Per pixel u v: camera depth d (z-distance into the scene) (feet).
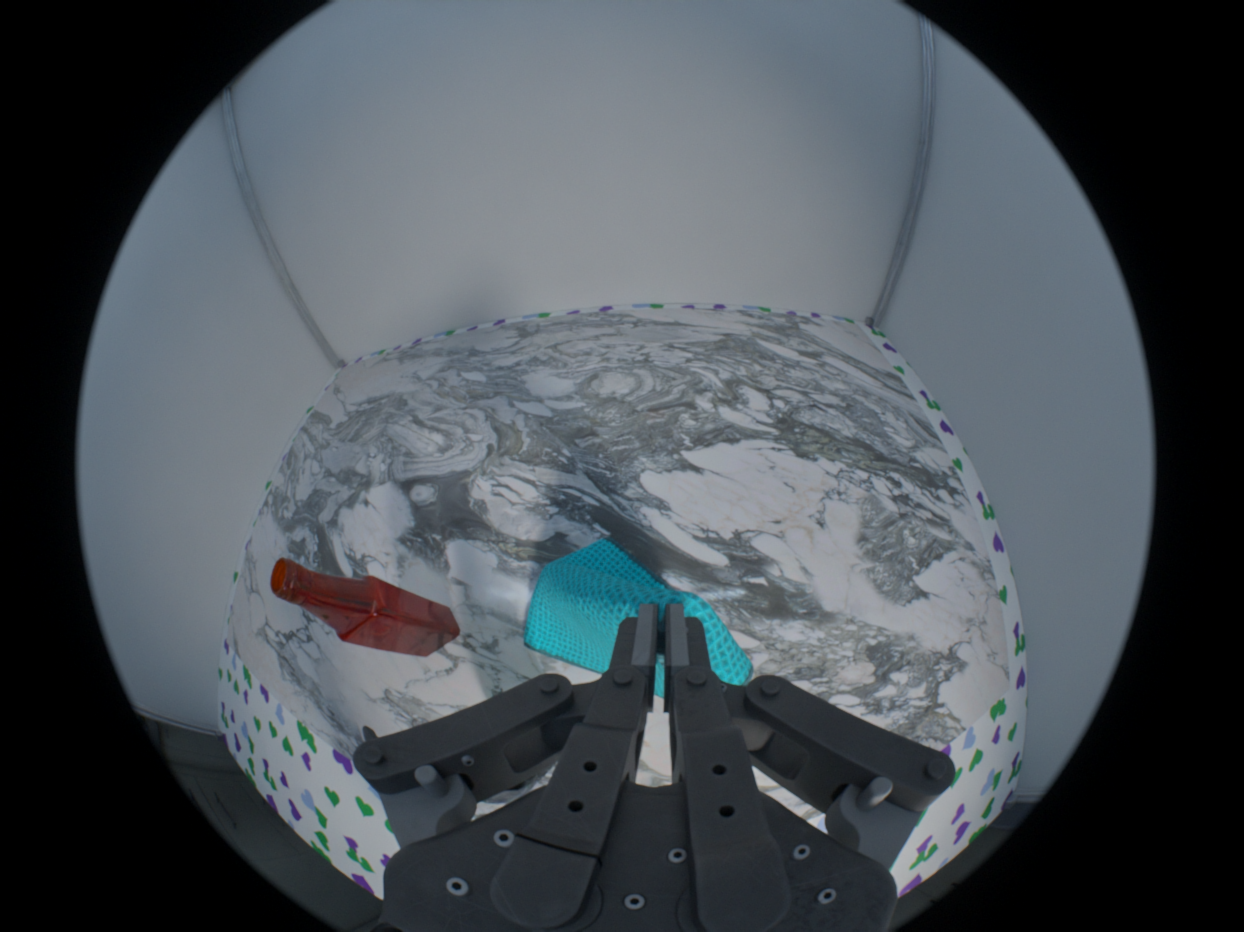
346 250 1.316
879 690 0.583
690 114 0.882
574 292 1.880
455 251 1.548
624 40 0.500
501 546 1.034
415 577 0.973
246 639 0.685
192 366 0.567
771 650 0.755
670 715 0.212
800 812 0.401
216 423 0.869
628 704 0.190
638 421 1.313
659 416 1.320
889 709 0.528
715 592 0.886
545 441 1.294
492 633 0.856
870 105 0.464
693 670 0.223
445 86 0.601
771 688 0.179
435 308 1.887
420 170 1.029
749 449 1.183
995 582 0.608
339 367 2.132
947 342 1.076
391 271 1.565
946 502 0.904
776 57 0.439
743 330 1.687
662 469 1.165
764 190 1.202
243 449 1.148
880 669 0.624
